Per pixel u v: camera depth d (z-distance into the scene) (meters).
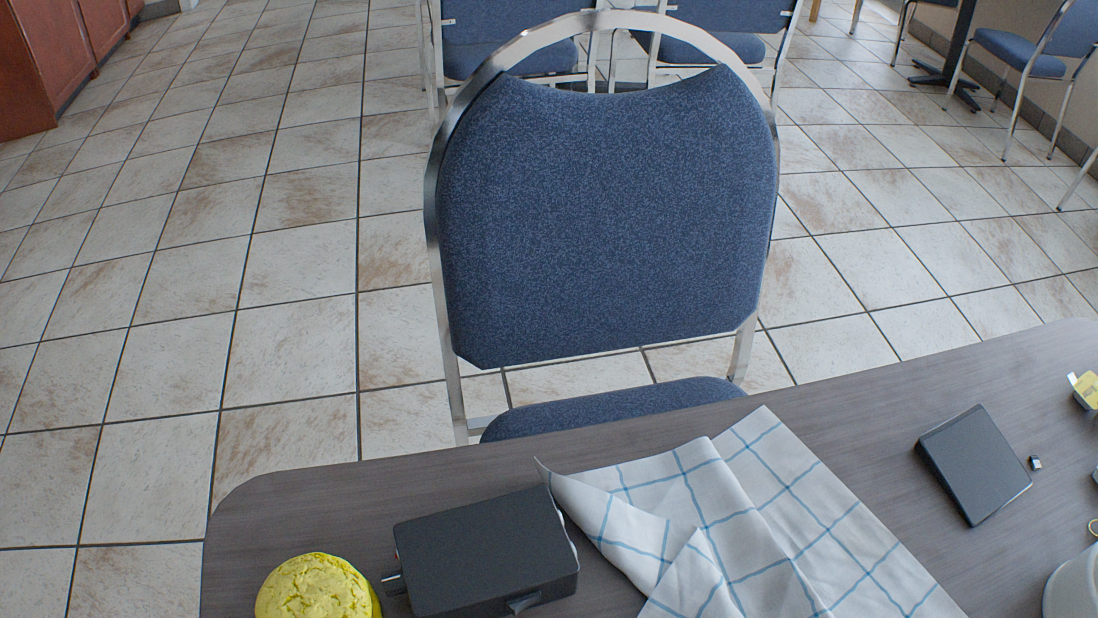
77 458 1.243
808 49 3.015
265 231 1.844
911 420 0.465
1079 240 1.946
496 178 0.648
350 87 2.540
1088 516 0.387
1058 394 0.478
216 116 2.405
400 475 0.432
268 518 0.402
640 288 0.760
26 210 1.976
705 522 0.407
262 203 1.946
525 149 0.637
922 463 0.435
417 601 0.334
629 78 2.608
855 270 1.755
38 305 1.603
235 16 3.382
